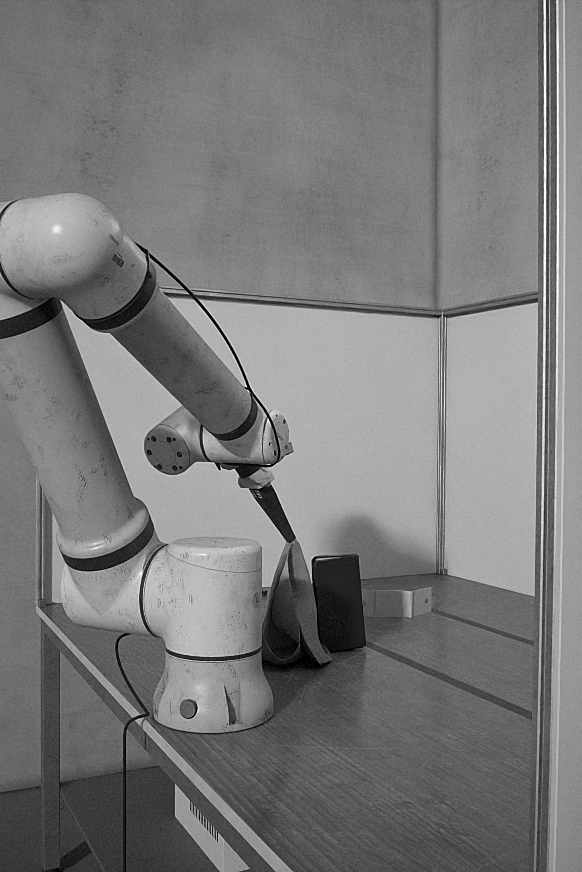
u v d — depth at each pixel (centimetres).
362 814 105.5
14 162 277.4
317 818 104.3
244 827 103.1
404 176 348.5
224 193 311.8
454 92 346.0
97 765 291.6
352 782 115.2
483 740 131.2
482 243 330.8
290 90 324.0
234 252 313.9
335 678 163.7
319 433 264.8
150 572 140.4
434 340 283.5
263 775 117.3
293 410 260.8
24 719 280.2
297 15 325.1
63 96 284.5
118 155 293.4
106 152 291.5
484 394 265.9
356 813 105.8
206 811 117.3
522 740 131.2
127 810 213.5
